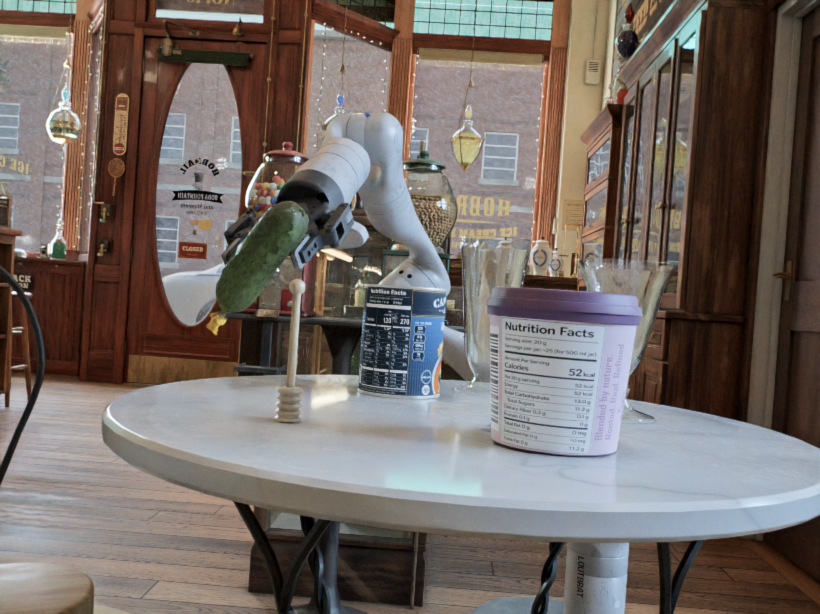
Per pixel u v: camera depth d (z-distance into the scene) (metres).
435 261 1.281
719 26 3.155
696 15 3.300
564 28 6.899
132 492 3.160
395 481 0.446
